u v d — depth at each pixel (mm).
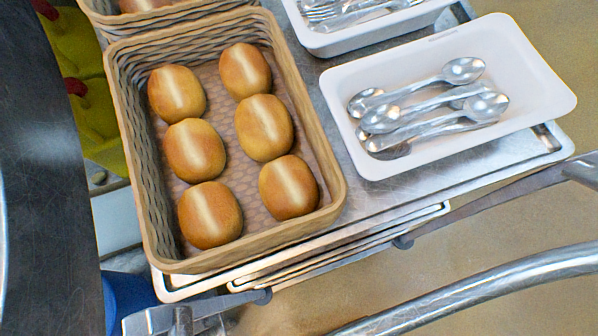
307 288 1246
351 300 1231
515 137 438
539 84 392
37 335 360
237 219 367
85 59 1002
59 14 1031
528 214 1333
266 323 1208
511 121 374
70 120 530
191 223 350
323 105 458
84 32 1032
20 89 469
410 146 407
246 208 404
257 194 410
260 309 1224
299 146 431
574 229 1315
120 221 1098
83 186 493
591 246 316
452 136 436
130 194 1128
